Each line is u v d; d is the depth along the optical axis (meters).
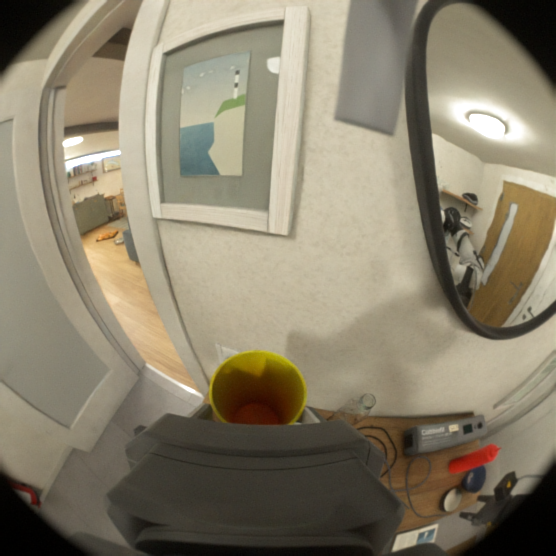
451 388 0.275
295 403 0.154
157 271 0.309
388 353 0.268
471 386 0.255
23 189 0.248
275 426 0.071
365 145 0.142
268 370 0.182
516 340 0.158
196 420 0.069
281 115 0.132
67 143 1.310
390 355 0.269
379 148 0.139
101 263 2.504
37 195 0.332
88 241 3.238
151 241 0.274
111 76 0.497
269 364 0.177
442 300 0.192
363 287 0.222
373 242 0.190
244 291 0.284
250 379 0.192
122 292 1.998
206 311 0.342
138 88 0.136
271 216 0.188
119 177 4.512
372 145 0.139
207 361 0.471
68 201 0.532
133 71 0.118
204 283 0.302
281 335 0.313
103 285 2.051
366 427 0.379
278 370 0.176
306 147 0.160
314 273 0.233
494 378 0.219
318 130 0.147
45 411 0.316
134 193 0.233
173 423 0.061
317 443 0.055
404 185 0.148
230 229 0.235
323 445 0.053
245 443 0.055
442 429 0.277
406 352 0.256
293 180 0.163
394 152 0.135
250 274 0.263
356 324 0.255
